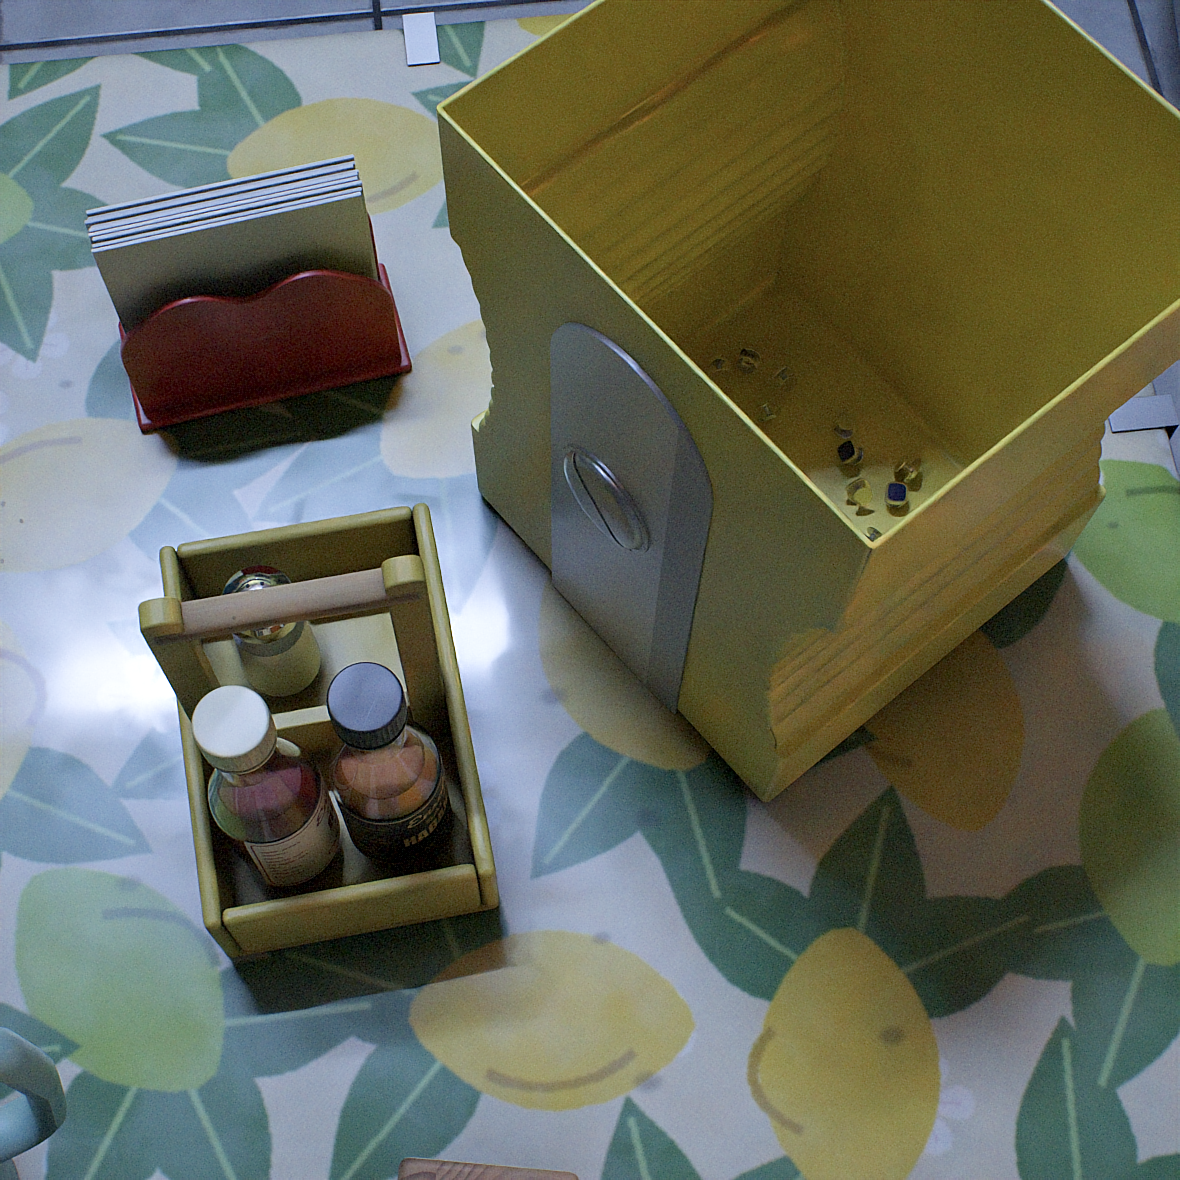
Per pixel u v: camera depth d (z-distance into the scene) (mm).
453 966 832
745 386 945
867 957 836
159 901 842
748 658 745
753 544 662
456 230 707
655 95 741
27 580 902
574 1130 805
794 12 759
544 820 859
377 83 1019
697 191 789
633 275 803
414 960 833
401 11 1974
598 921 841
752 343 955
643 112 738
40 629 892
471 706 880
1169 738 878
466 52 1028
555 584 899
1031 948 838
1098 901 847
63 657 887
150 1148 800
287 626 806
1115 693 886
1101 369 611
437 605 833
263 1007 824
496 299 719
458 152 655
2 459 927
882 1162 802
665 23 707
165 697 880
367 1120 806
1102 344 772
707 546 702
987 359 852
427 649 763
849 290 915
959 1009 827
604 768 869
